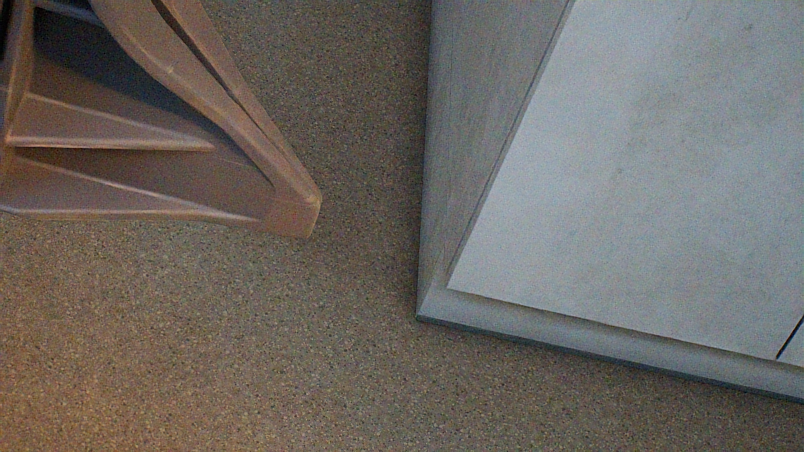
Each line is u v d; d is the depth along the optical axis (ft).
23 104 1.391
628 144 5.690
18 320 6.165
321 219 6.822
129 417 6.005
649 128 5.635
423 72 7.522
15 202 1.417
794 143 5.628
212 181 1.440
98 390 6.049
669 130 5.634
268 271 6.585
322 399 6.249
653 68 5.462
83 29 1.346
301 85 7.293
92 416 5.972
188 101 1.359
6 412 5.899
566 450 6.349
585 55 5.449
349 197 6.934
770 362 6.620
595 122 5.636
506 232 6.011
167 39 1.344
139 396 6.073
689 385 6.695
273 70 7.313
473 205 6.050
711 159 5.705
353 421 6.216
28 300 6.233
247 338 6.353
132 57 1.314
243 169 1.426
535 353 6.623
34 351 6.093
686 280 6.105
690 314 6.223
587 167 5.774
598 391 6.570
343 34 7.564
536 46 5.650
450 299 6.511
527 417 6.410
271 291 6.525
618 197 5.856
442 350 6.528
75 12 1.290
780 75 5.438
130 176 1.447
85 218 1.434
